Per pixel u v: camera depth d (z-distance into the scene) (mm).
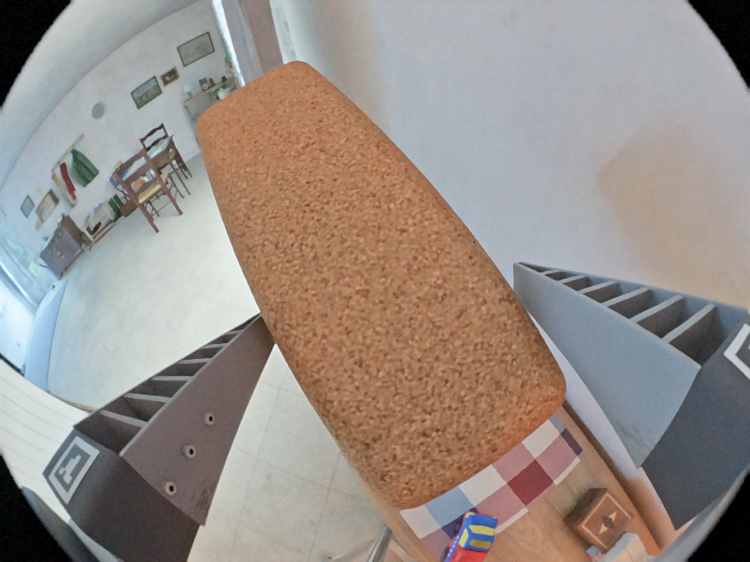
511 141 255
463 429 72
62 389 1247
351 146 97
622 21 61
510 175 286
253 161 99
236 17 345
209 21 2091
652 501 159
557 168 220
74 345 1587
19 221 1344
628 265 188
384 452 71
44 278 2418
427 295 82
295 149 98
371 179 92
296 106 105
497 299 80
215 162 102
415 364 77
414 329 80
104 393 1257
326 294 84
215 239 2059
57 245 2232
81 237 2698
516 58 177
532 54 160
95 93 1604
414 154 447
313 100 106
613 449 270
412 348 78
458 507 298
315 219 90
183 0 1373
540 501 273
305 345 81
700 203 89
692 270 115
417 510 305
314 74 113
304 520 854
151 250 2195
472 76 240
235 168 99
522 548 227
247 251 90
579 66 129
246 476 986
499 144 273
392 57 326
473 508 292
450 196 424
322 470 1005
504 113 238
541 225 282
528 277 84
